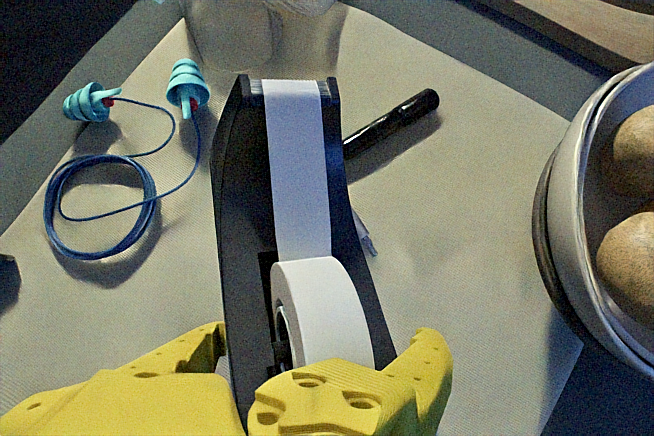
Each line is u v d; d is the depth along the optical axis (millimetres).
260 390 57
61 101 296
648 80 169
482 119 278
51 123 290
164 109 283
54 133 287
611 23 283
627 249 131
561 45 299
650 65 157
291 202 124
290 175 124
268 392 57
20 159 281
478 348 233
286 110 124
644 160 150
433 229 255
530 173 265
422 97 268
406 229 255
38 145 284
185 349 102
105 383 56
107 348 236
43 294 248
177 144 278
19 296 248
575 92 285
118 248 245
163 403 52
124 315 242
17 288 249
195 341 108
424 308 240
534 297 240
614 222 196
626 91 168
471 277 244
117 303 245
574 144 153
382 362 125
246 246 135
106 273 252
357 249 146
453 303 240
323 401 55
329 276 114
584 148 156
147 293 246
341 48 296
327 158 145
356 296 109
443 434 219
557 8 288
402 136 275
